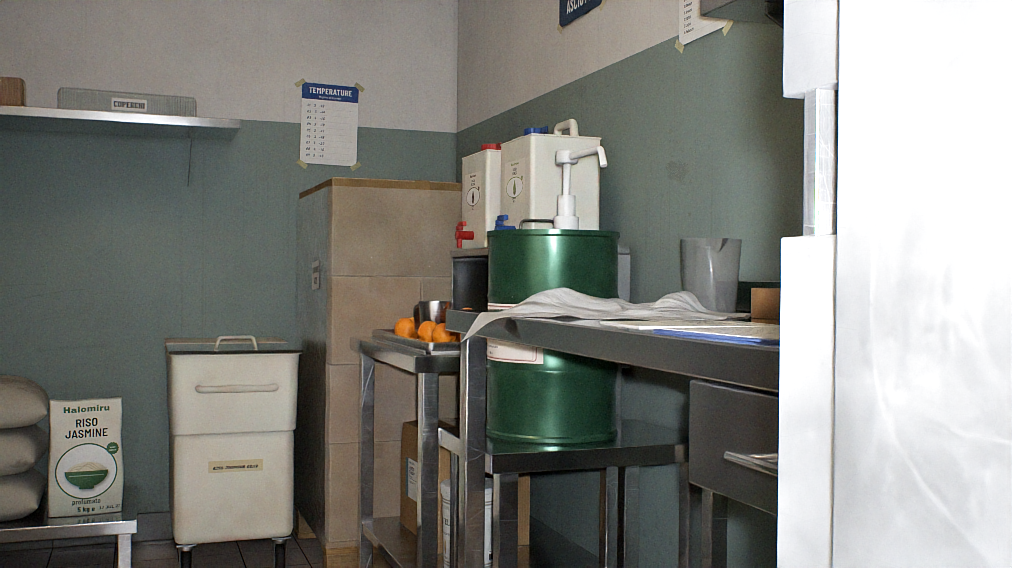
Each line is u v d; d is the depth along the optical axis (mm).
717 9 1662
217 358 2996
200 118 3248
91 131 3391
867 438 353
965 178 312
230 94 3597
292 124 3674
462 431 1845
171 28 3525
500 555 1949
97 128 3319
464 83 3799
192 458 2985
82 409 3055
